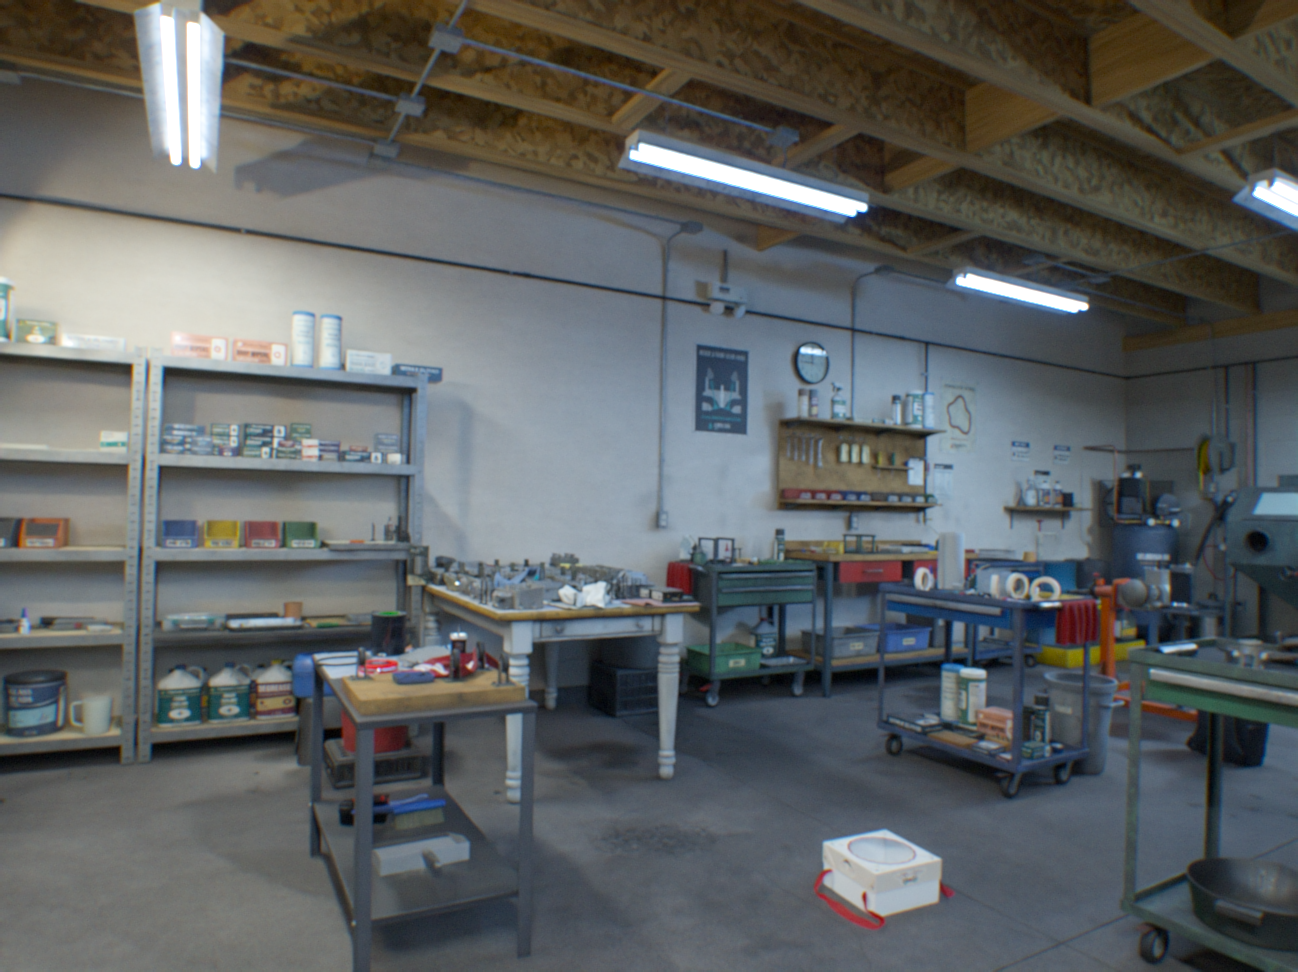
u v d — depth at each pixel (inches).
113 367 146.93
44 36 123.31
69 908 86.76
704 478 209.72
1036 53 129.25
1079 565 265.13
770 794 131.61
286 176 162.15
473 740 158.16
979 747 136.35
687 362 207.72
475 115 157.81
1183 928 77.01
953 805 127.39
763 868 103.88
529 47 137.86
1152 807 126.32
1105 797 131.06
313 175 164.68
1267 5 108.63
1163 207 189.96
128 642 135.78
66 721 140.94
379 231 171.05
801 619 224.50
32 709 130.57
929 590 145.17
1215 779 91.03
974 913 92.19
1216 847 90.47
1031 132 165.77
